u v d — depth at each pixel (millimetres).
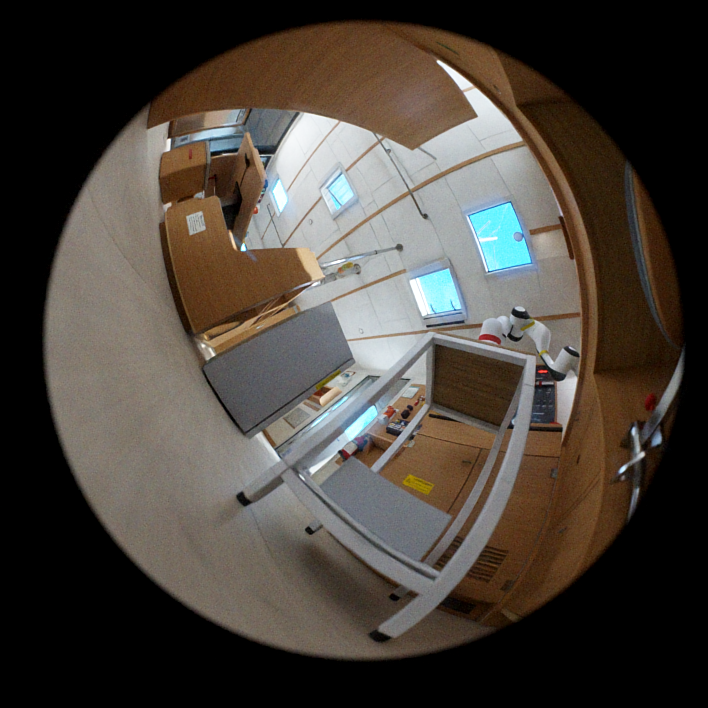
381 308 2559
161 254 576
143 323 230
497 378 557
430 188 1388
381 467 600
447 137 970
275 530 249
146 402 147
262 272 993
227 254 853
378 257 2197
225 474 278
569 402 960
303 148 1933
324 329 1191
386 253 2097
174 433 187
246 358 878
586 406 288
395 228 1858
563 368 602
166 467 113
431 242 1685
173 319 552
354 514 258
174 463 136
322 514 223
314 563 216
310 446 348
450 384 715
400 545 194
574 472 233
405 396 2238
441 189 1330
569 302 996
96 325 66
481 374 598
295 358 1062
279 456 2093
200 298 764
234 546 106
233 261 879
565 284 972
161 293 455
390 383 498
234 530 139
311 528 411
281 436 2421
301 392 1080
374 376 3162
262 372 932
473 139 850
